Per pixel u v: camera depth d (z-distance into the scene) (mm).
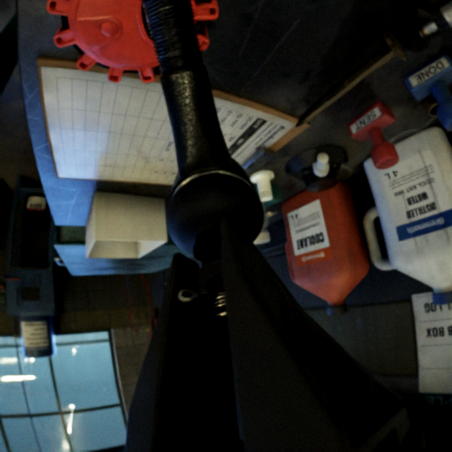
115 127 240
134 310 2265
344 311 476
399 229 345
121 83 184
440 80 174
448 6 101
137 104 214
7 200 1798
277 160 385
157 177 375
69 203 416
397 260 349
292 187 512
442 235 284
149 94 205
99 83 177
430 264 302
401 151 339
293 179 470
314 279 494
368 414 62
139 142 277
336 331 626
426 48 159
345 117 282
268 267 87
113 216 397
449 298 288
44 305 1490
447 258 278
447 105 165
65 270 1996
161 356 70
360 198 555
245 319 56
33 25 105
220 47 171
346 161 387
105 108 209
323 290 489
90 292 2073
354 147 362
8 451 1101
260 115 262
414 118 281
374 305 539
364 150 374
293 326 69
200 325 88
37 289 1491
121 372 1986
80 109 200
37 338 1421
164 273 1841
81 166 299
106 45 120
